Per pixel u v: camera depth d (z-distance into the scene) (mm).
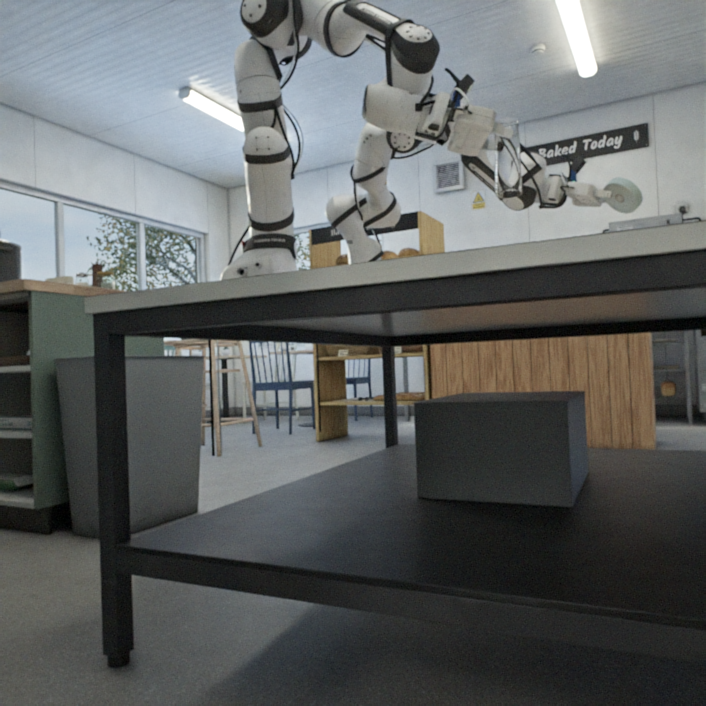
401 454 2141
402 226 4217
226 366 6835
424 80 1284
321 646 1183
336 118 5764
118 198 6258
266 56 1476
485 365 3946
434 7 4038
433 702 971
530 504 1312
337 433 4796
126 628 1142
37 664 1154
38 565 1772
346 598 914
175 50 4449
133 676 1093
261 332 1593
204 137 6103
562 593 805
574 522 1156
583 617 766
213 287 1013
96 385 1148
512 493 1328
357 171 1877
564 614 776
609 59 4829
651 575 859
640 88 5371
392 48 1249
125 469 1157
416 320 1632
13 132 5276
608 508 1254
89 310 1142
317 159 6865
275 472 3249
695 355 4929
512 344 3869
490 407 1350
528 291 797
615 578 853
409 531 1137
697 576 848
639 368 3514
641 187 5526
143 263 6602
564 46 4603
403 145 1723
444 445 1396
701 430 4363
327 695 1004
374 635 1223
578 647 1139
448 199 6405
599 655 1105
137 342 2503
